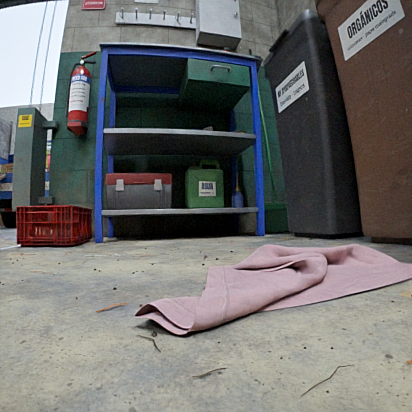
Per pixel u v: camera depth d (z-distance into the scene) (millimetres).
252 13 2037
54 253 762
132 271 512
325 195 974
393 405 95
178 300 264
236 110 1943
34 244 920
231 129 1844
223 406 123
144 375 154
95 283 401
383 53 605
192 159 1840
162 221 1768
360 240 854
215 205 1524
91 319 246
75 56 1656
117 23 1733
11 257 627
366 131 726
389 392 106
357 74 728
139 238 1503
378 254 398
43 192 1601
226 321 238
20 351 160
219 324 233
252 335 212
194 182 1489
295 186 1192
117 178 1346
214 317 229
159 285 400
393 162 631
